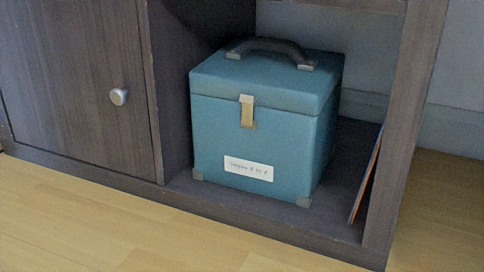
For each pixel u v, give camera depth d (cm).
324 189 77.2
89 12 66.4
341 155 86.4
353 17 91.3
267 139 69.5
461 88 89.0
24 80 79.8
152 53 65.3
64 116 79.8
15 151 90.8
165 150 74.8
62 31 70.4
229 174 75.9
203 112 71.7
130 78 69.1
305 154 68.1
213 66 71.4
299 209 72.6
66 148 83.9
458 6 82.5
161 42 66.8
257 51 77.4
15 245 70.7
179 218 76.5
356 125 96.6
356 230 68.5
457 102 90.6
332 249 68.0
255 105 67.3
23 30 73.9
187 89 77.0
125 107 72.5
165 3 65.5
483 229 74.8
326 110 70.4
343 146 89.3
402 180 57.7
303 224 69.6
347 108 99.6
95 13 66.0
